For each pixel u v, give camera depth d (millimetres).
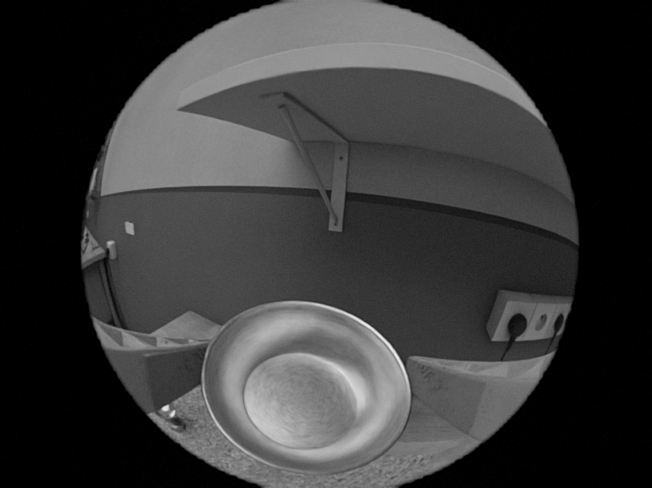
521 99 74
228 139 437
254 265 482
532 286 309
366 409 85
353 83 133
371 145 358
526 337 284
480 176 311
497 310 322
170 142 500
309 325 109
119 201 690
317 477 189
